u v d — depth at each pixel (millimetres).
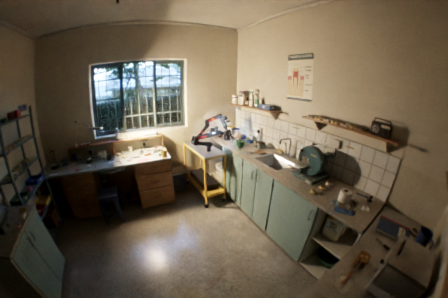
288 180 1763
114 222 2195
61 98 1944
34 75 1549
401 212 1104
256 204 2217
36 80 1598
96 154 2491
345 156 1658
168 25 2414
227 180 2865
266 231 2088
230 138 3145
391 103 1139
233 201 2919
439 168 770
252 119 3057
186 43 2661
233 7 1963
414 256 470
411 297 328
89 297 1035
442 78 632
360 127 1473
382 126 1169
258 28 2500
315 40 1706
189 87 2941
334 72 1612
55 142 2058
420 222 905
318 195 1486
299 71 2028
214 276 1592
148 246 1897
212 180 2921
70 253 1460
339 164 1734
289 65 2149
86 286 1141
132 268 1546
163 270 1600
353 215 1175
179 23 2446
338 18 1359
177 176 3005
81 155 2357
